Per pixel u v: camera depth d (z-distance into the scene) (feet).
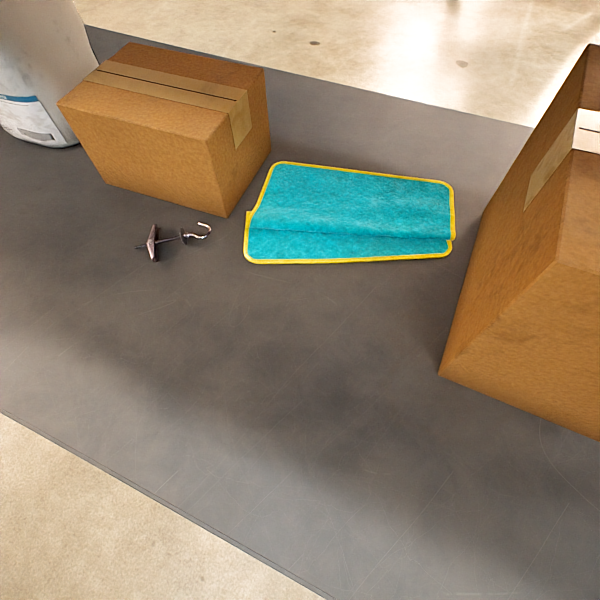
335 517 1.006
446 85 3.469
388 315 1.319
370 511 1.011
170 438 1.120
